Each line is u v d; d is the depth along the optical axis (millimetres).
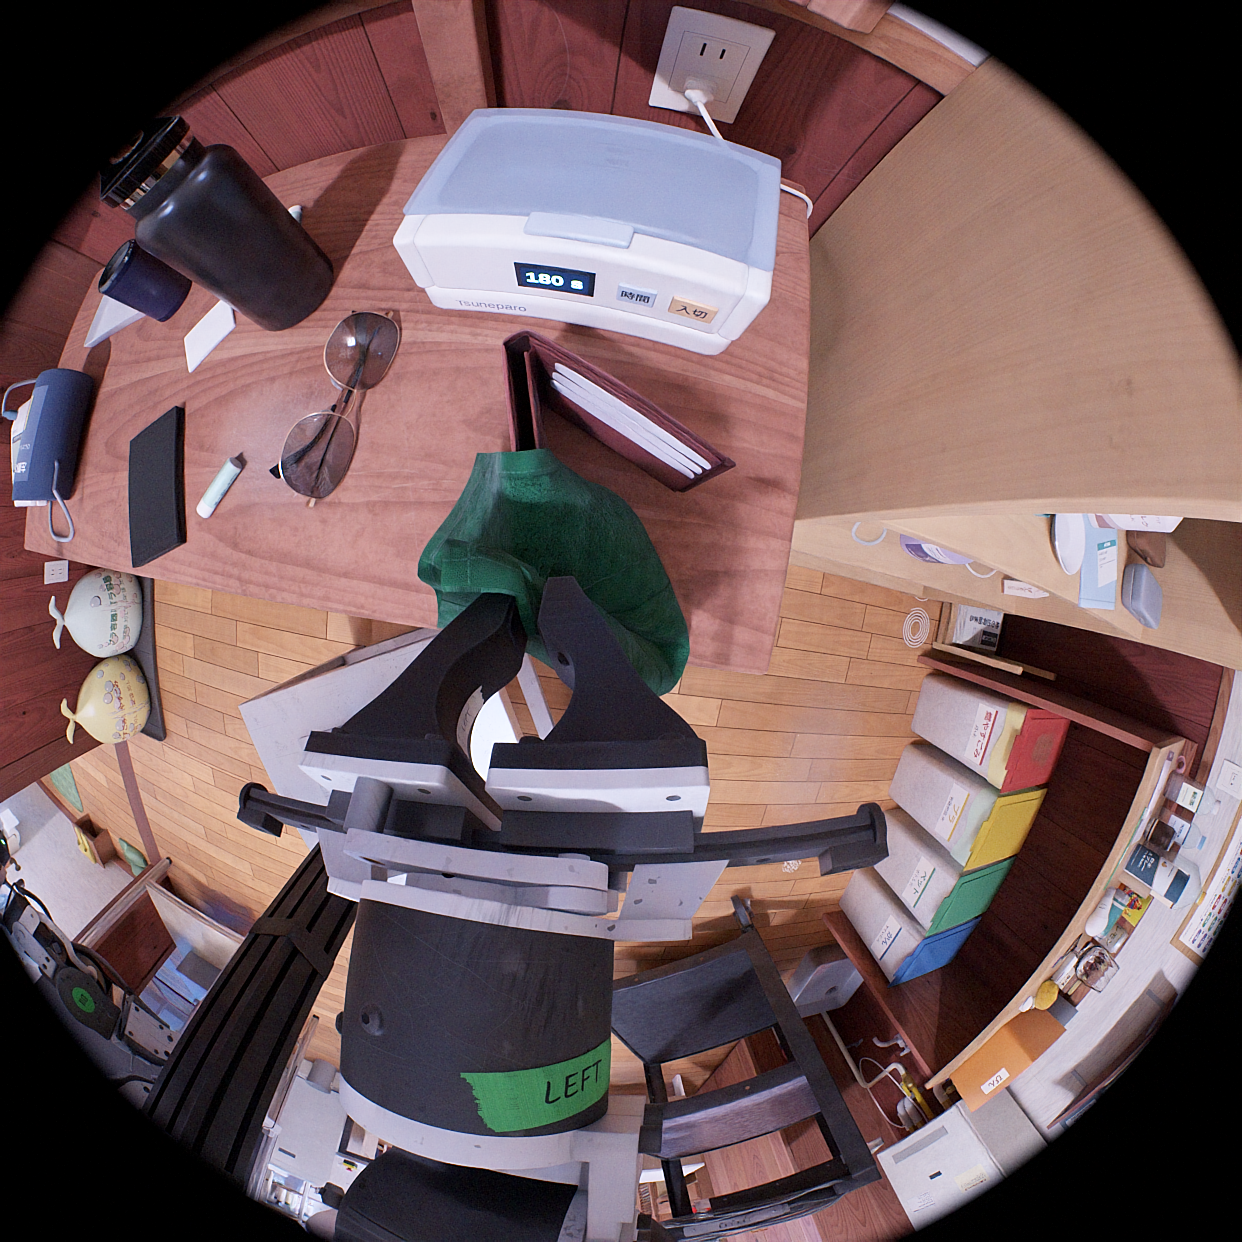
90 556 220
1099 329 63
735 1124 598
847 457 278
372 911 61
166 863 993
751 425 265
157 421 205
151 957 711
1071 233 50
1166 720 424
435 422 248
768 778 1147
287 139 141
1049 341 94
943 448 180
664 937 71
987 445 147
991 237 103
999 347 126
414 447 249
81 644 628
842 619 1098
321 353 230
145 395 207
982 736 861
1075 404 90
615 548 204
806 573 1071
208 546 241
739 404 262
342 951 1144
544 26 85
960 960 876
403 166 203
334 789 95
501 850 89
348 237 213
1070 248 56
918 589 1002
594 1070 50
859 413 261
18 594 384
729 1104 553
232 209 90
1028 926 680
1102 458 81
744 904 1219
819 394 319
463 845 89
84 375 152
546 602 132
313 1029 1117
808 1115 655
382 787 84
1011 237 89
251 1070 108
